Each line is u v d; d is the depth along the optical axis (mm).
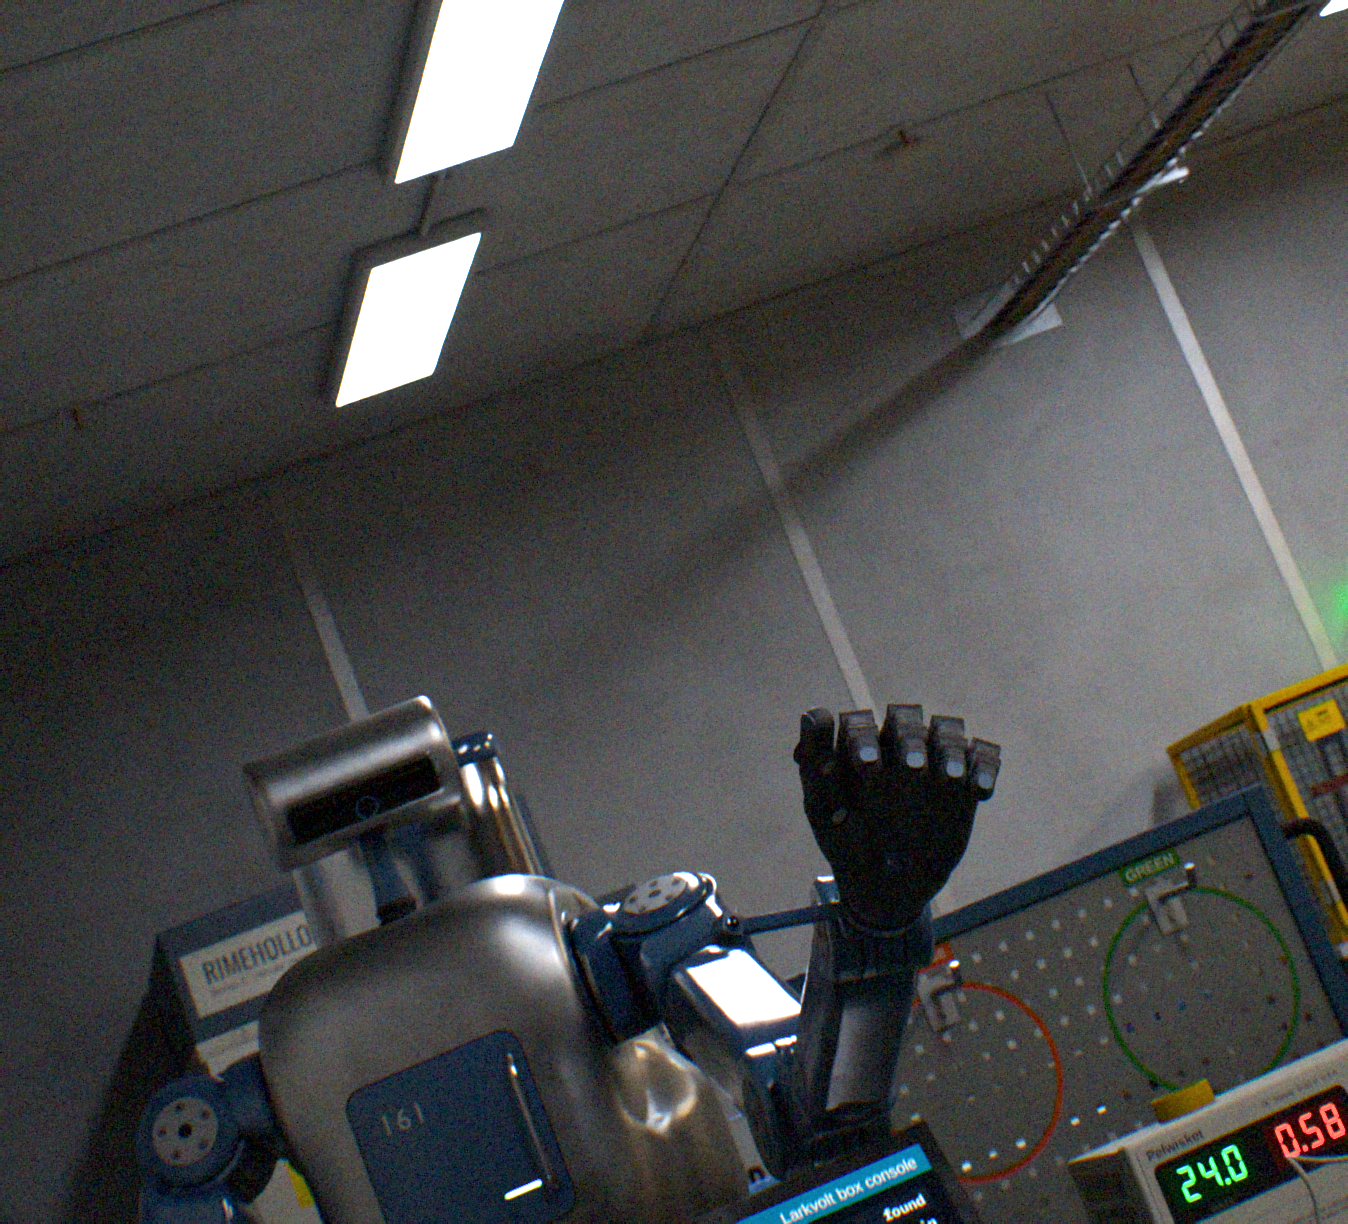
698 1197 3401
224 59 6021
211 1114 3339
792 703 9313
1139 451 9729
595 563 9336
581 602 9295
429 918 3350
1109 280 9879
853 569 9464
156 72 5947
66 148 6133
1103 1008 4363
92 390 7734
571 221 8000
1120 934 4397
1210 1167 2614
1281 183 10078
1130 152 9723
